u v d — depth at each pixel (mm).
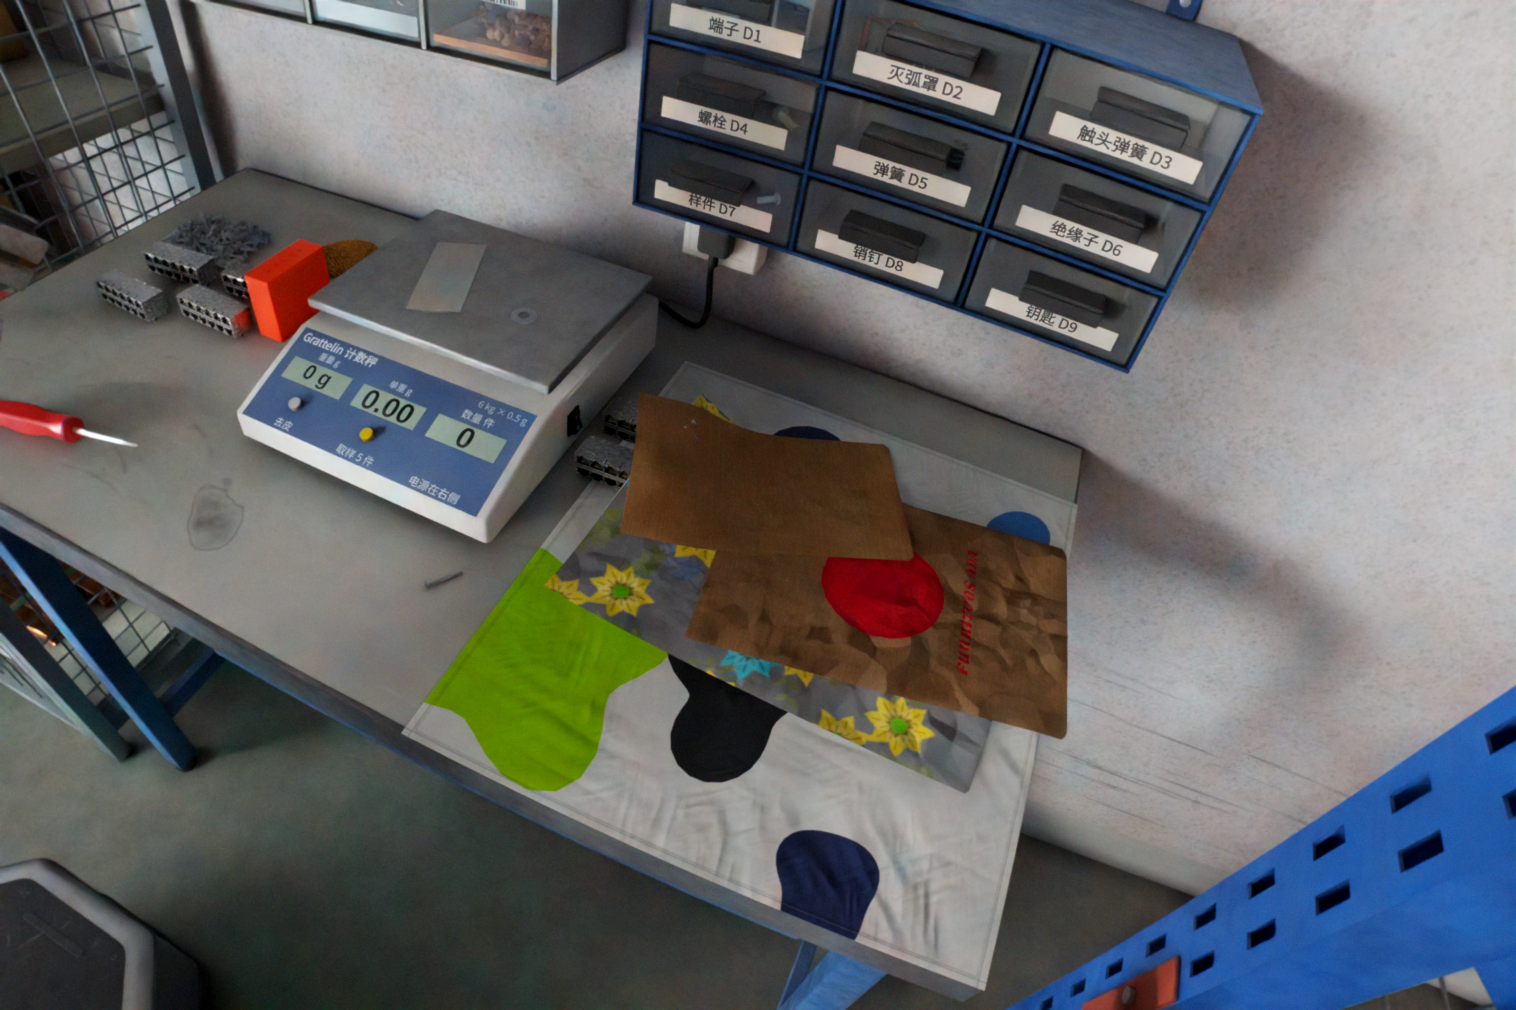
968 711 669
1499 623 859
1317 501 857
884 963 548
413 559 698
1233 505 903
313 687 606
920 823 600
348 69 951
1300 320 745
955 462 877
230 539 682
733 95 574
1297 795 1168
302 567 675
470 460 706
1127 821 1361
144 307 838
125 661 1126
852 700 664
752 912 567
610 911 1310
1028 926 1377
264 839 1290
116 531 667
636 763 604
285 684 630
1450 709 961
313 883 1257
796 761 623
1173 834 1340
